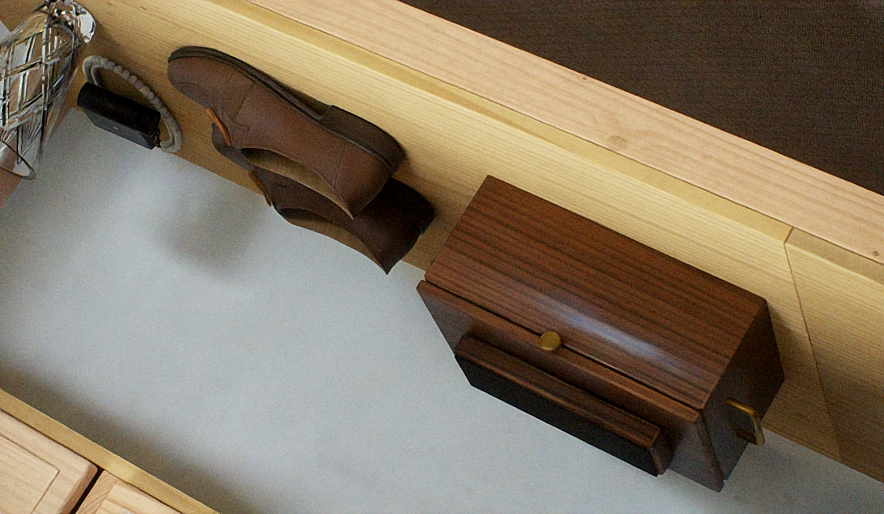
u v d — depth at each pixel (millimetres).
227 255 2571
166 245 2601
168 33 2186
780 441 2276
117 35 2293
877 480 2178
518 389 1979
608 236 1958
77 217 2656
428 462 2376
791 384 2062
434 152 2050
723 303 1901
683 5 2191
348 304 2495
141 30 2229
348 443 2413
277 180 2236
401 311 2472
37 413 1839
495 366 1988
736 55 2224
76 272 2619
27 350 2586
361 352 2462
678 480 2287
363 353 2460
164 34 2197
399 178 2183
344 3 1989
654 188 1813
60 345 2577
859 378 1938
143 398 2511
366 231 2178
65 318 2592
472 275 1973
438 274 1982
